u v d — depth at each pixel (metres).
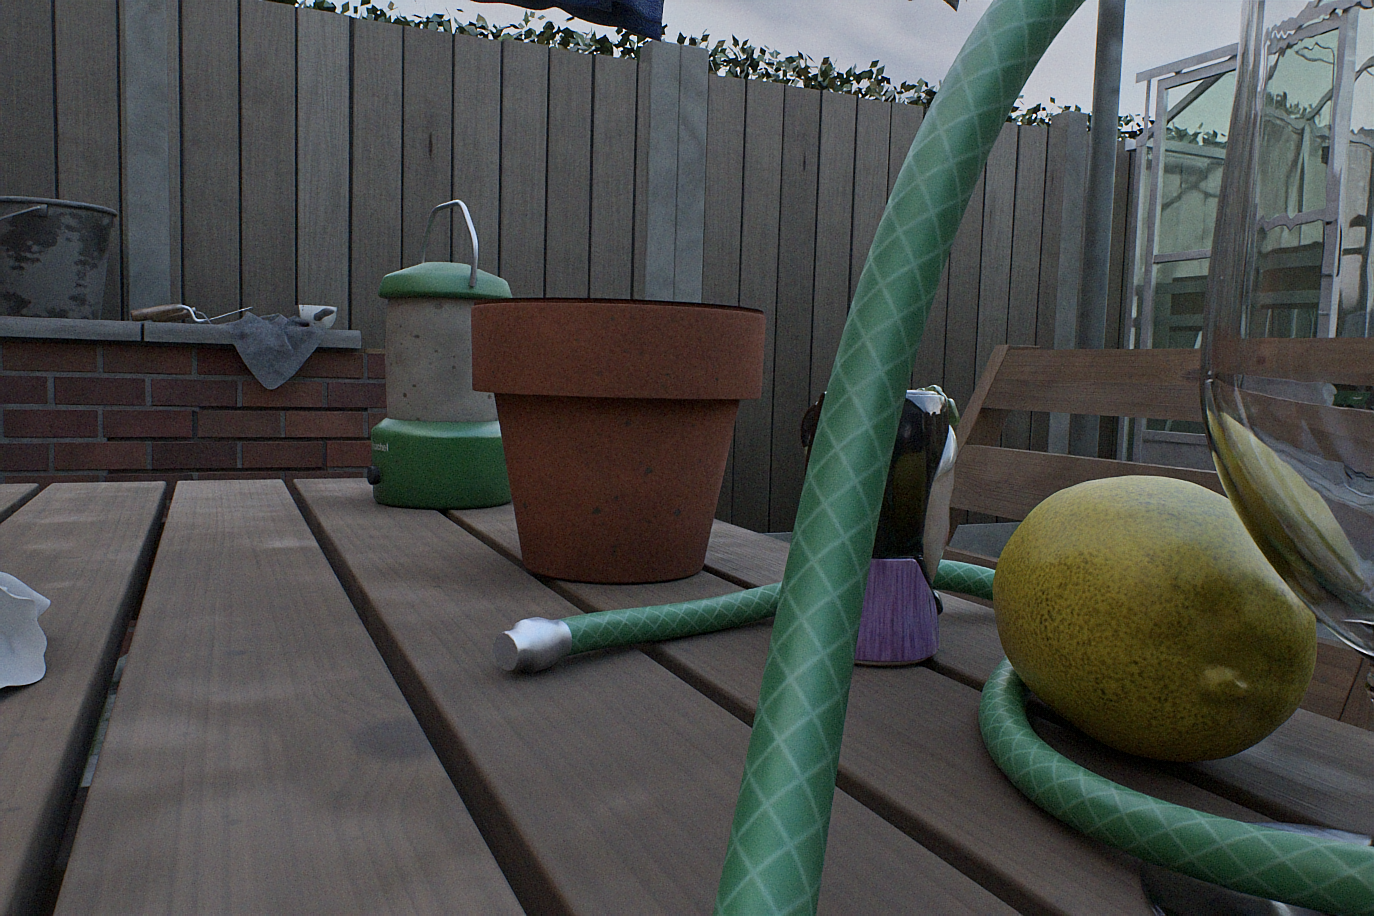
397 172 2.946
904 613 0.345
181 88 2.713
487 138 3.043
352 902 0.186
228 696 0.297
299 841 0.209
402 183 2.960
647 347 0.431
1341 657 0.609
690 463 0.463
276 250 2.837
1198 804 0.241
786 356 3.518
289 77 2.810
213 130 2.747
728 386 0.454
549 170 3.127
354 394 2.688
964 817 0.230
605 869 0.201
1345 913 0.176
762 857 0.125
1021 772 0.235
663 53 3.235
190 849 0.204
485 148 3.043
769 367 3.496
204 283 2.771
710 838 0.216
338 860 0.201
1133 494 0.260
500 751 0.261
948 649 0.372
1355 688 0.595
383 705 0.293
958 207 0.166
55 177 2.614
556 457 0.454
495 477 0.703
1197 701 0.237
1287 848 0.182
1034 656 0.263
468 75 3.005
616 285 3.246
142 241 2.697
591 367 0.431
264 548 0.529
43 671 0.309
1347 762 0.271
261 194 2.809
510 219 3.092
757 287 3.450
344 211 2.901
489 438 0.695
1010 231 3.860
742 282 3.426
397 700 0.297
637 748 0.265
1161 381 0.816
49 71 2.586
